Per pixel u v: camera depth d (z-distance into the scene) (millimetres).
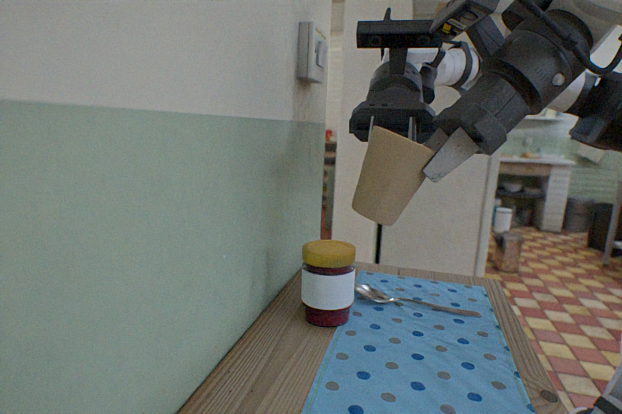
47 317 229
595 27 413
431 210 2450
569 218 4924
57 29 219
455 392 419
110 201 269
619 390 751
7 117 196
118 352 290
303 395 404
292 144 651
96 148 253
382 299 632
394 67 602
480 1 383
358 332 532
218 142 407
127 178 283
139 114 289
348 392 411
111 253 274
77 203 242
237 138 450
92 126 248
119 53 265
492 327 563
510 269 3333
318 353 480
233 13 415
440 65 729
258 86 495
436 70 737
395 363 466
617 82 806
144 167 299
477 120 405
